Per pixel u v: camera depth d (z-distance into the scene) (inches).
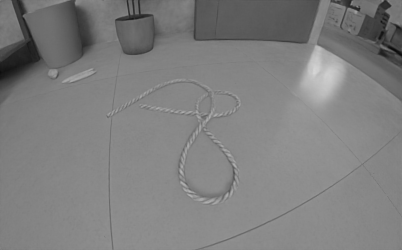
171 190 11.80
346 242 8.51
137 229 9.61
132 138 15.12
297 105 20.11
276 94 21.59
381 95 26.06
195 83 22.02
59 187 10.93
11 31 24.54
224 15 33.41
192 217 10.46
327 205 10.79
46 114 17.04
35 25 19.47
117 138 15.02
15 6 20.57
